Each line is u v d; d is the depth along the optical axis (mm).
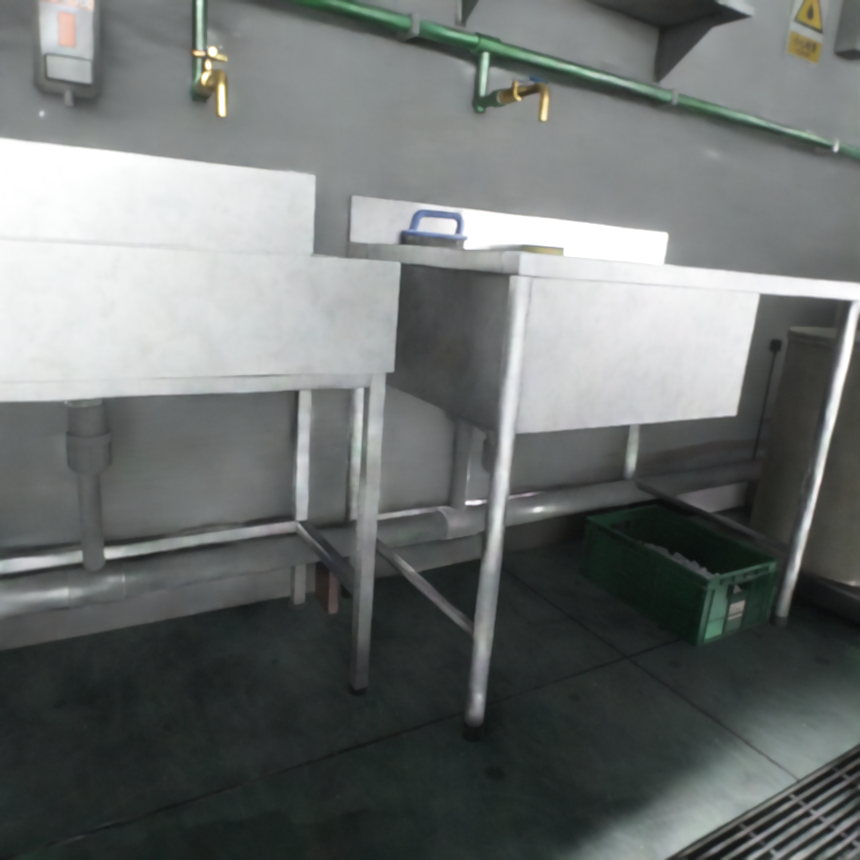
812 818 1059
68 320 866
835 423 1664
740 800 1088
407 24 1350
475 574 1823
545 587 1779
